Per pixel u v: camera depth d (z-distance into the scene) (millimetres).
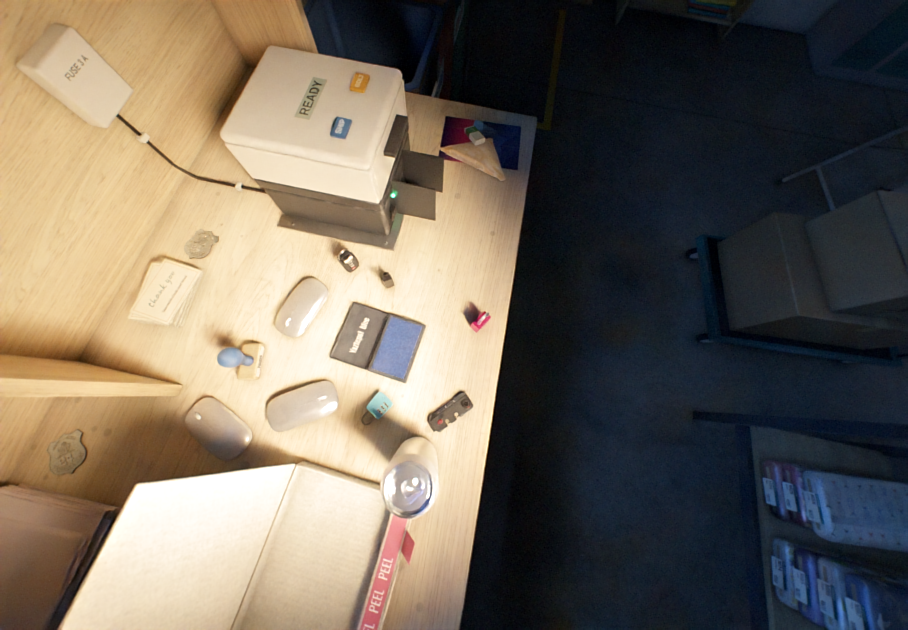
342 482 440
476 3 2167
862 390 1423
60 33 372
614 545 1200
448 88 1282
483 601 1131
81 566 387
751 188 1757
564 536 1203
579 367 1408
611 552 1193
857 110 1980
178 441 451
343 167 401
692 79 2012
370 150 392
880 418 1387
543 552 1185
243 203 577
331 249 555
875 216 979
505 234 578
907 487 930
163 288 497
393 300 530
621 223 1653
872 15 1802
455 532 429
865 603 789
